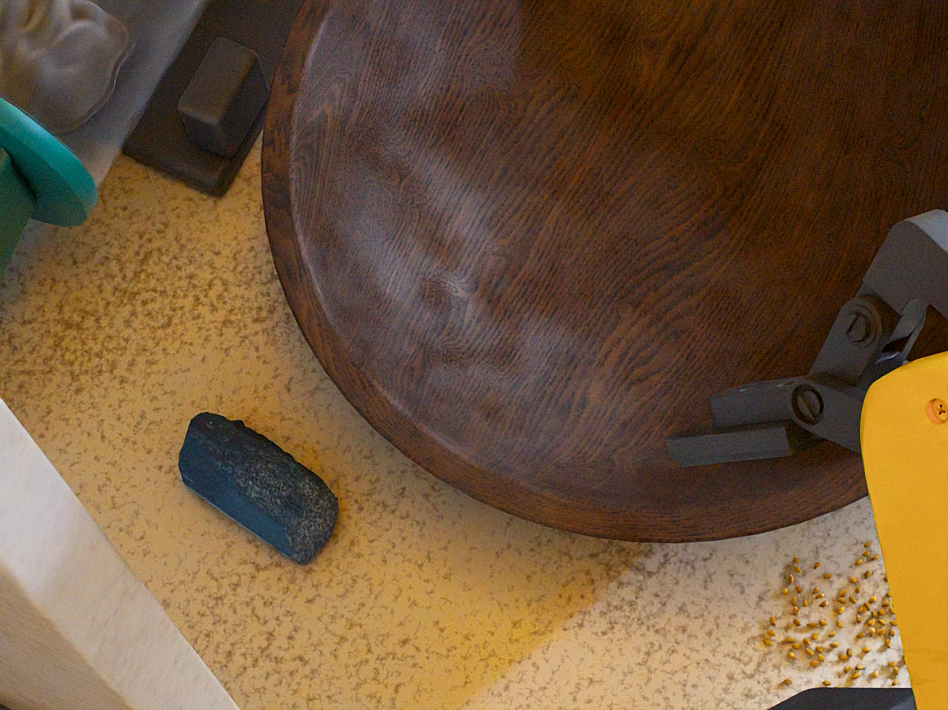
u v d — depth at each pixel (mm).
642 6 794
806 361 756
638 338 772
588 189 789
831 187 778
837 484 692
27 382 799
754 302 772
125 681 390
